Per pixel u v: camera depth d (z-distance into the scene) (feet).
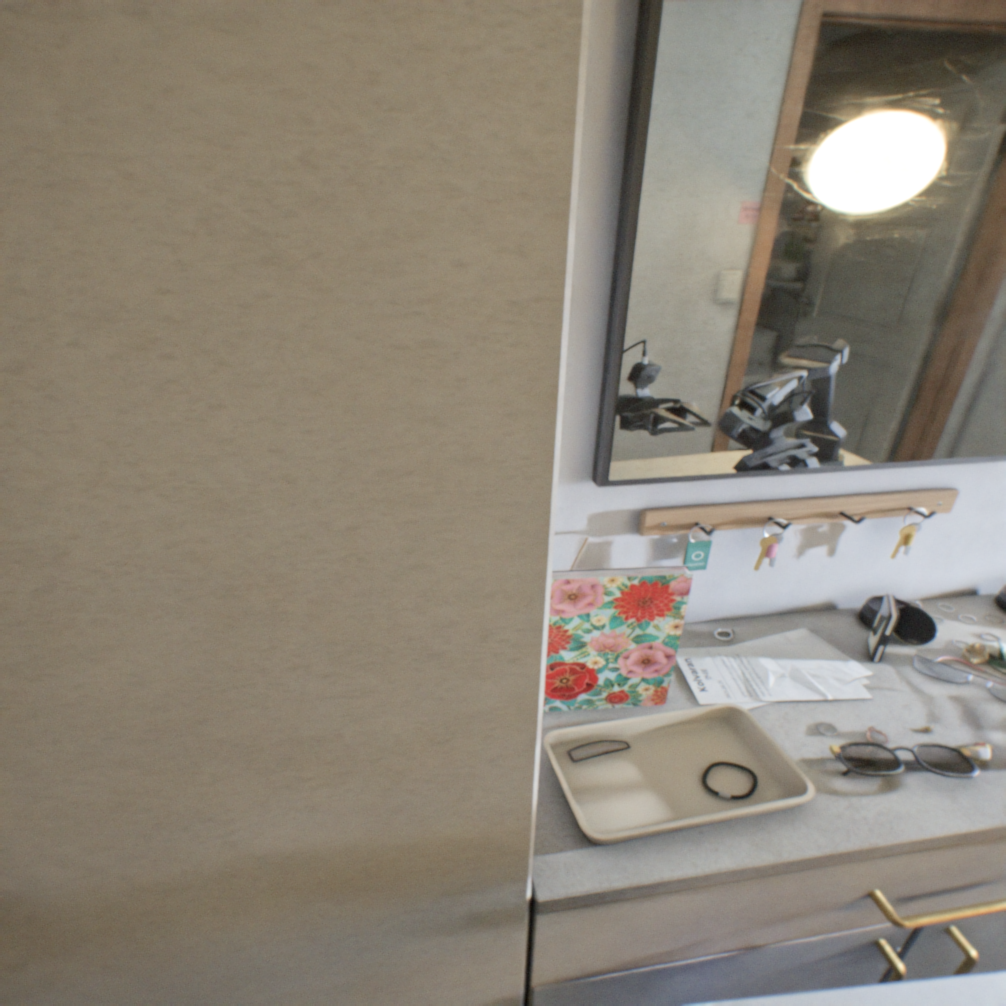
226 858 1.476
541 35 0.780
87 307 0.850
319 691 1.263
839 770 2.193
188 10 0.714
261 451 0.992
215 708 1.241
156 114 0.757
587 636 2.250
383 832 1.523
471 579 1.185
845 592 3.036
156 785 1.320
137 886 1.474
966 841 2.020
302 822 1.456
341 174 0.820
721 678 2.600
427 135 0.814
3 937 1.487
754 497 2.658
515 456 1.070
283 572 1.110
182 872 1.475
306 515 1.061
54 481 0.962
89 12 0.702
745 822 2.007
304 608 1.156
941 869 2.104
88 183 0.781
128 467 0.970
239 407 0.951
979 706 2.477
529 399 1.022
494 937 1.855
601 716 2.417
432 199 0.852
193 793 1.350
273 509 1.046
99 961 1.597
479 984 1.984
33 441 0.927
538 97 0.813
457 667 1.292
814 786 2.133
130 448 0.955
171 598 1.099
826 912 2.126
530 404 1.026
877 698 2.513
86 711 1.193
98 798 1.312
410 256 0.884
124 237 0.816
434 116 0.805
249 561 1.088
